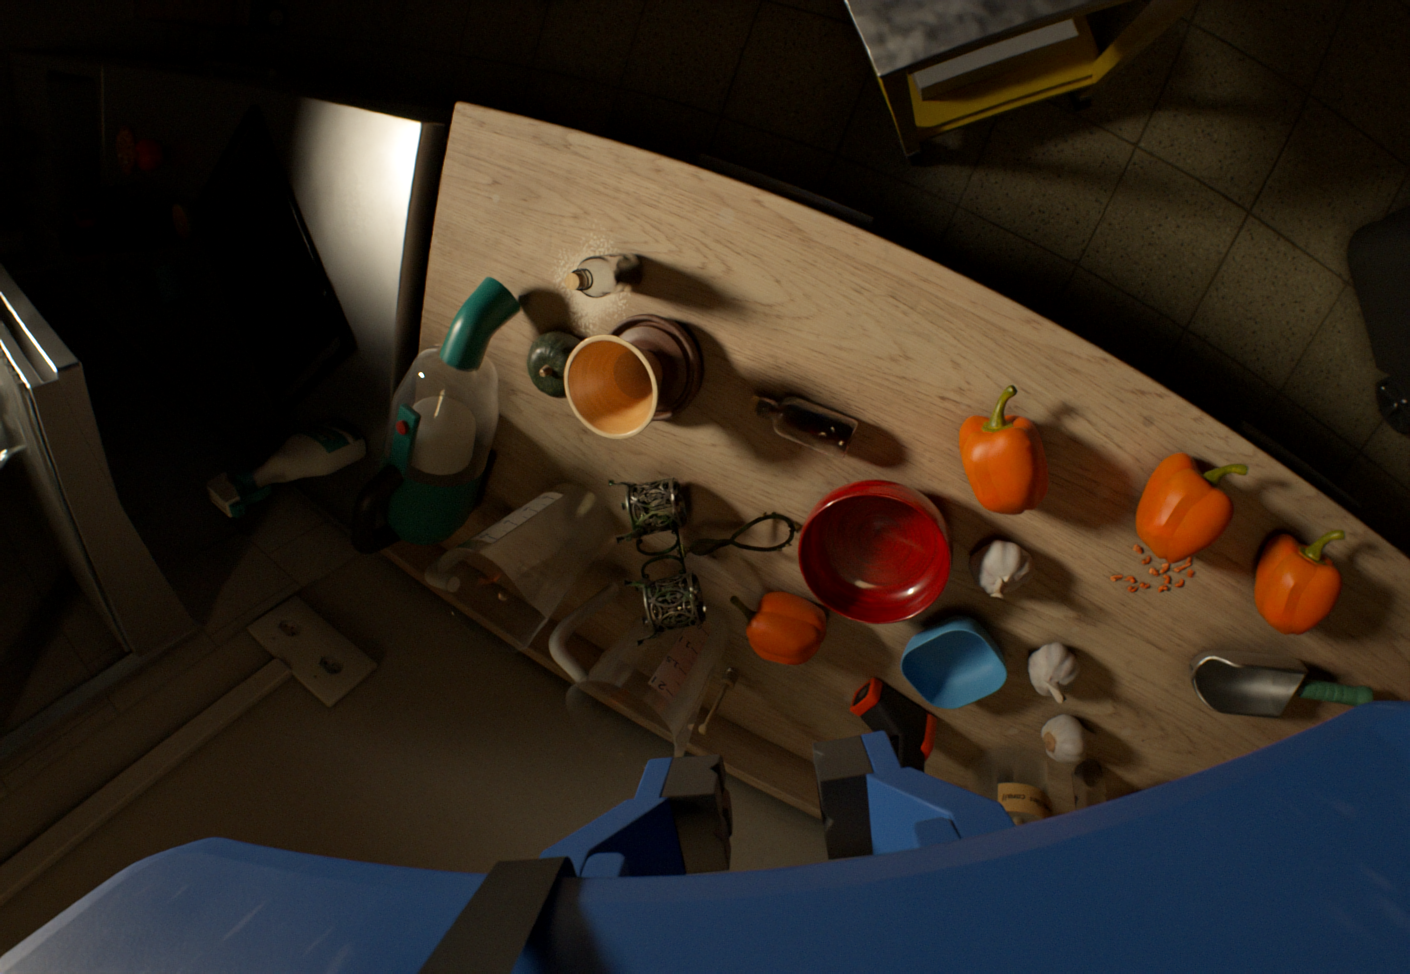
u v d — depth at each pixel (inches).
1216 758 19.78
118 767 16.48
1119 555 18.63
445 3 51.96
